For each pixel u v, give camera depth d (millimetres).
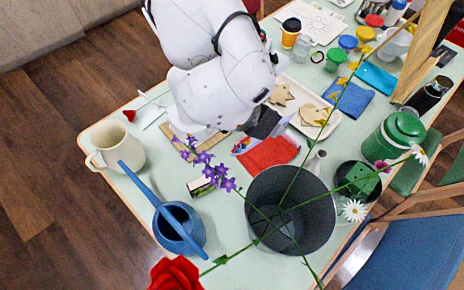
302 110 903
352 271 1326
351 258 1358
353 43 1010
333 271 946
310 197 568
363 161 828
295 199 630
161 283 207
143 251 1330
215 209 727
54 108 1761
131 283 1254
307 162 729
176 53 323
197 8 291
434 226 690
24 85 1851
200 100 285
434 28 866
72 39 2092
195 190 690
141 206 722
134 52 2074
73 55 2026
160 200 680
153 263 1303
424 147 1192
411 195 1070
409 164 1143
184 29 303
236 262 660
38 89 1838
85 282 1247
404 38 1047
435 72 1054
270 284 638
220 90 281
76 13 1981
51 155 1581
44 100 1791
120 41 2133
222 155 816
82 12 2007
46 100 1792
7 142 1613
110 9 2150
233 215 721
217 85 280
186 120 735
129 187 749
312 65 1043
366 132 886
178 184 760
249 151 804
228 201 741
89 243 1337
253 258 667
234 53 271
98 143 666
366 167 751
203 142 823
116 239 1353
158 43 2142
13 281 1236
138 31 2207
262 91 281
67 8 1867
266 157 793
